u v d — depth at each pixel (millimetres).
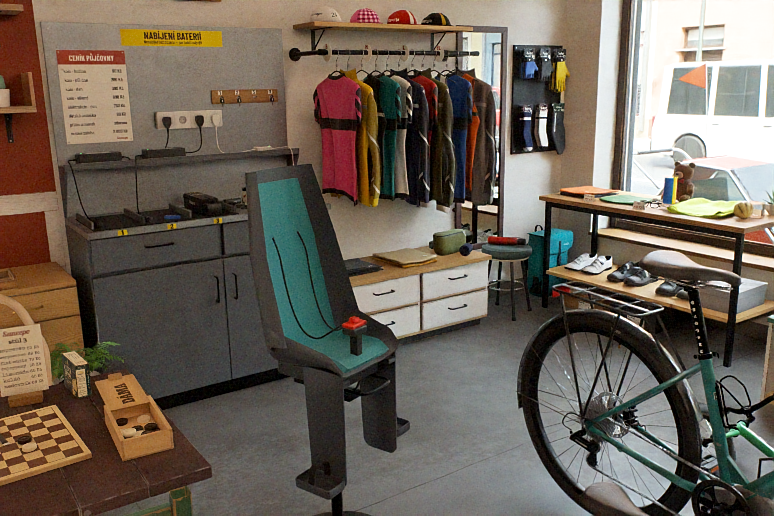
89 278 3109
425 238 4645
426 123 3808
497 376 3732
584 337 4273
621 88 4938
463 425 3207
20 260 3317
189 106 3611
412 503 2619
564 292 2357
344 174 3788
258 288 2107
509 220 5040
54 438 1562
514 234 5093
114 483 1402
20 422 1640
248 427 3225
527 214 5129
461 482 2751
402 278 4040
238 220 3383
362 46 4120
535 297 5079
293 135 3980
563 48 5022
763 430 3112
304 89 3965
